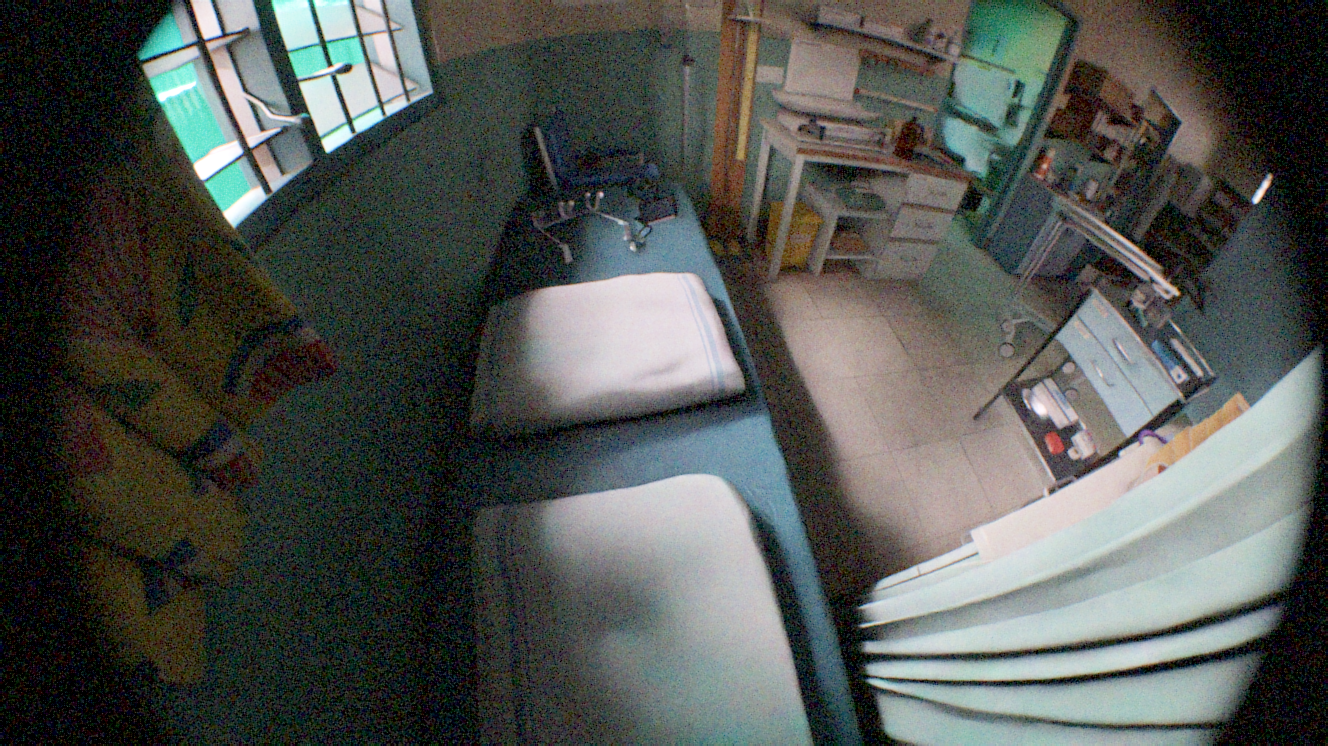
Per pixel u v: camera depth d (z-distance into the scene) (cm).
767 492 58.9
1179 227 223.2
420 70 54.8
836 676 41.5
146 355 8.7
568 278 91.9
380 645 35.5
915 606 44.6
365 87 44.5
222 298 14.0
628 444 64.1
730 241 231.6
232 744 10.3
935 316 197.4
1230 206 140.8
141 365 8.2
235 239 12.4
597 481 59.8
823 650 43.9
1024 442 144.1
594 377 60.9
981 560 37.7
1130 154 245.7
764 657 38.8
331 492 34.4
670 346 64.1
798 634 45.5
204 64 11.4
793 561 52.0
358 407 42.0
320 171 33.2
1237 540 7.8
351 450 39.5
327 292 36.0
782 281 207.8
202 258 11.8
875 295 205.1
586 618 44.3
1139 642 12.8
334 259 36.9
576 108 156.2
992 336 190.2
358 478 40.1
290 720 17.5
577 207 117.4
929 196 164.5
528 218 113.3
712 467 61.7
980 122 299.0
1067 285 247.2
